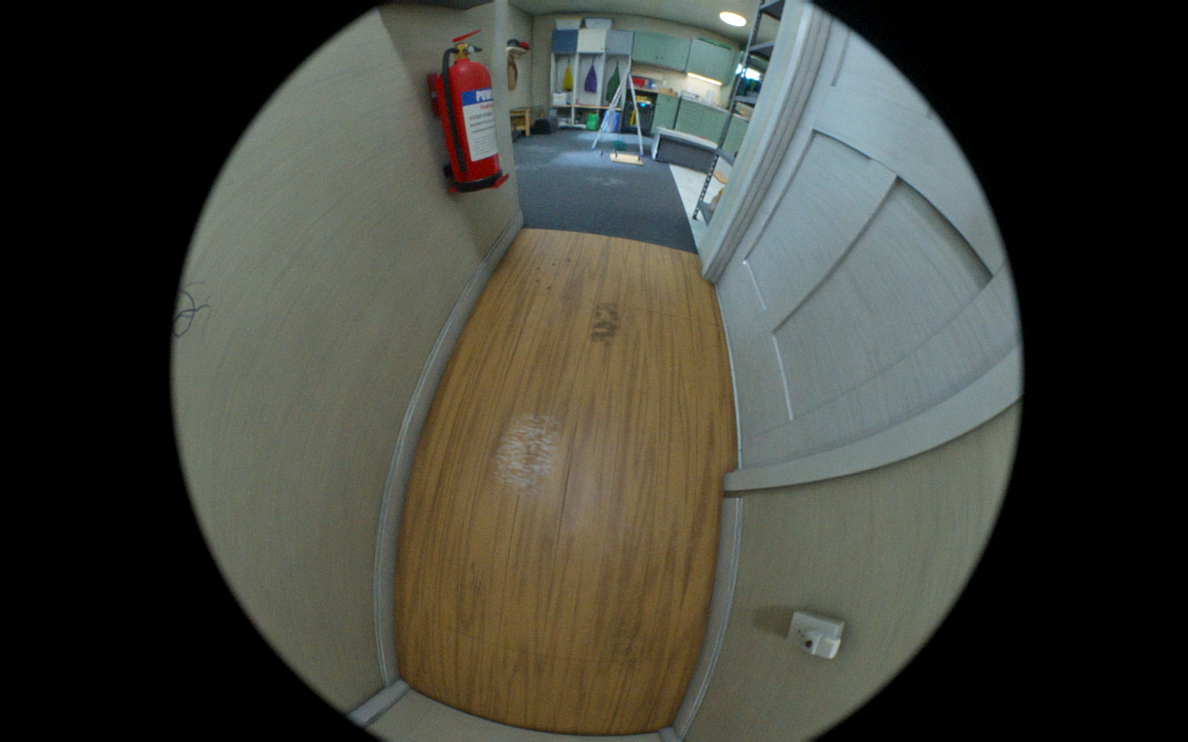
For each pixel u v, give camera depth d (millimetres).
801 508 337
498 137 644
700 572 519
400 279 473
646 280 1011
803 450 430
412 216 439
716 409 760
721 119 2261
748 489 521
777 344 608
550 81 2290
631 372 798
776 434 542
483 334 822
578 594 482
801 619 182
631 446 687
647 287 991
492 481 607
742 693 155
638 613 459
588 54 1774
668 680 326
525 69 1898
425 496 556
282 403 186
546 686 306
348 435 358
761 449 592
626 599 481
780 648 183
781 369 568
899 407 198
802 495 347
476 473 611
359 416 396
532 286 944
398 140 271
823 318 424
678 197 1532
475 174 474
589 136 2541
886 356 243
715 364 841
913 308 173
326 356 291
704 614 450
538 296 920
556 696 285
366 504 390
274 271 133
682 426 725
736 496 577
